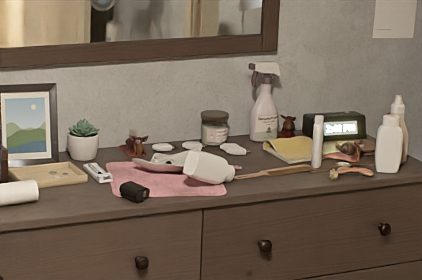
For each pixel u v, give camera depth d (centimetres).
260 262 300.4
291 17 340.3
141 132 330.0
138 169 306.4
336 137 339.5
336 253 309.8
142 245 284.6
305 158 320.9
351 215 308.6
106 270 282.2
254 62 330.7
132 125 328.2
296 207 300.5
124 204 281.5
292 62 344.5
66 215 272.8
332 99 353.9
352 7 348.2
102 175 295.6
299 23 342.0
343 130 340.1
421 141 372.4
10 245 269.9
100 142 325.5
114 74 321.8
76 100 319.1
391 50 358.2
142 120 329.1
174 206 284.0
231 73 337.0
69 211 275.3
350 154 321.0
